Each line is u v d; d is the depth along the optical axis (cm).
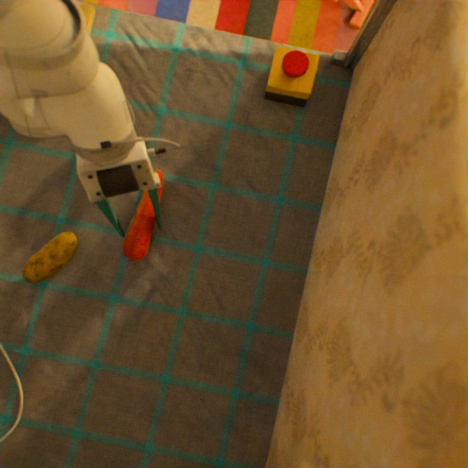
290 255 70.9
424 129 35.2
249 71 73.3
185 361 69.4
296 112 72.8
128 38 73.5
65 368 69.1
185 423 68.6
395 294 32.9
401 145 39.8
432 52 37.7
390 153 42.4
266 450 68.4
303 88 67.6
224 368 69.3
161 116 72.5
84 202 71.3
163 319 69.9
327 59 73.6
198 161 72.0
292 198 71.6
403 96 42.8
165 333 69.7
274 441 65.8
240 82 73.1
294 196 71.7
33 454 68.0
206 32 73.7
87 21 72.0
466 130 28.0
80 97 47.4
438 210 29.2
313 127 72.6
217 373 69.3
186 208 71.3
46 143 72.0
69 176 71.6
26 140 72.0
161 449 68.3
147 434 68.4
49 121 49.5
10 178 71.5
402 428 27.0
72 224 70.9
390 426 28.7
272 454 65.0
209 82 73.1
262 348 69.6
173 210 71.3
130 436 68.4
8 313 69.7
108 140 51.7
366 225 44.4
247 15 169.7
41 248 70.6
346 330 42.9
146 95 72.8
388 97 48.1
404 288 31.6
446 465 21.7
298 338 65.5
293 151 72.3
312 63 67.9
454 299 24.6
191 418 68.7
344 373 40.5
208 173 71.8
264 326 69.9
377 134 48.8
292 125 72.6
